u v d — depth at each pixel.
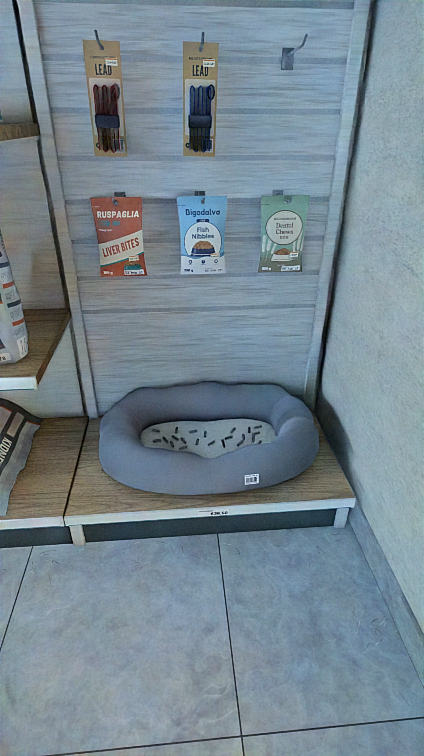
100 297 1.267
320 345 1.391
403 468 0.963
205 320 1.331
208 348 1.380
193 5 0.953
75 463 1.268
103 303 1.277
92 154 1.081
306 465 1.181
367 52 1.052
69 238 1.162
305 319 1.358
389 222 0.980
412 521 0.934
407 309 0.919
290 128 1.089
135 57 0.990
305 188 1.164
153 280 1.255
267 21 0.979
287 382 1.470
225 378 1.442
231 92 1.041
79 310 1.264
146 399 1.322
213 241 1.107
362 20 0.979
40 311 1.251
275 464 1.123
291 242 1.124
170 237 1.198
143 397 1.322
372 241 1.067
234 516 1.198
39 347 1.056
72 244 1.186
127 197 1.048
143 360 1.382
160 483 1.107
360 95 1.098
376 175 1.032
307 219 1.205
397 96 0.924
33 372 0.953
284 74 1.031
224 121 1.070
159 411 1.341
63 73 0.995
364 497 1.177
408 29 0.871
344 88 1.047
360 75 1.077
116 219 1.062
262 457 1.124
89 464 1.264
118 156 1.030
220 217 1.089
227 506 1.130
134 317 1.307
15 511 1.113
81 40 0.968
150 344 1.356
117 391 1.432
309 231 1.222
